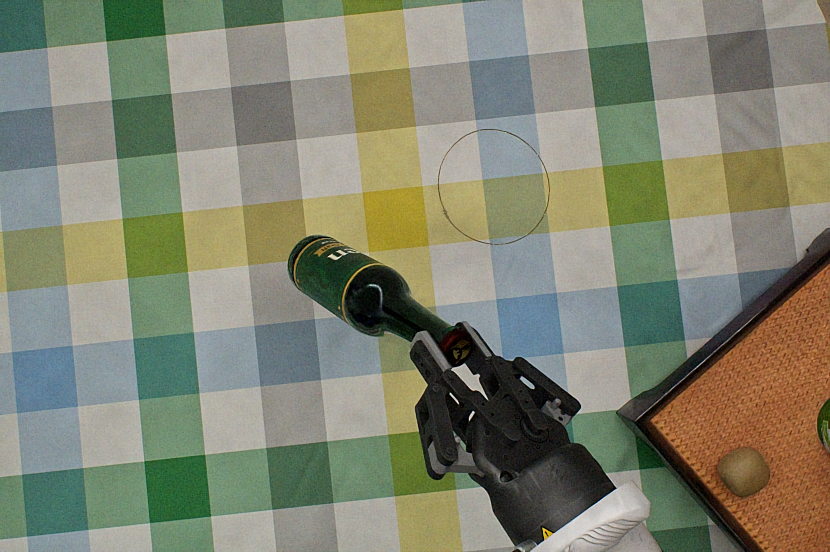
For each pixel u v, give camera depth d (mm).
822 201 812
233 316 808
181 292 810
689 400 759
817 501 753
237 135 818
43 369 806
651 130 817
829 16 821
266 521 797
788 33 821
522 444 461
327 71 821
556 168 815
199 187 815
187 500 799
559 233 811
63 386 805
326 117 819
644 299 808
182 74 821
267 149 817
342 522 797
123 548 796
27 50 823
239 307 809
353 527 797
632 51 821
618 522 367
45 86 821
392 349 806
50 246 813
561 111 818
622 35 822
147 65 822
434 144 817
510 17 823
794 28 822
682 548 794
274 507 798
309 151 817
